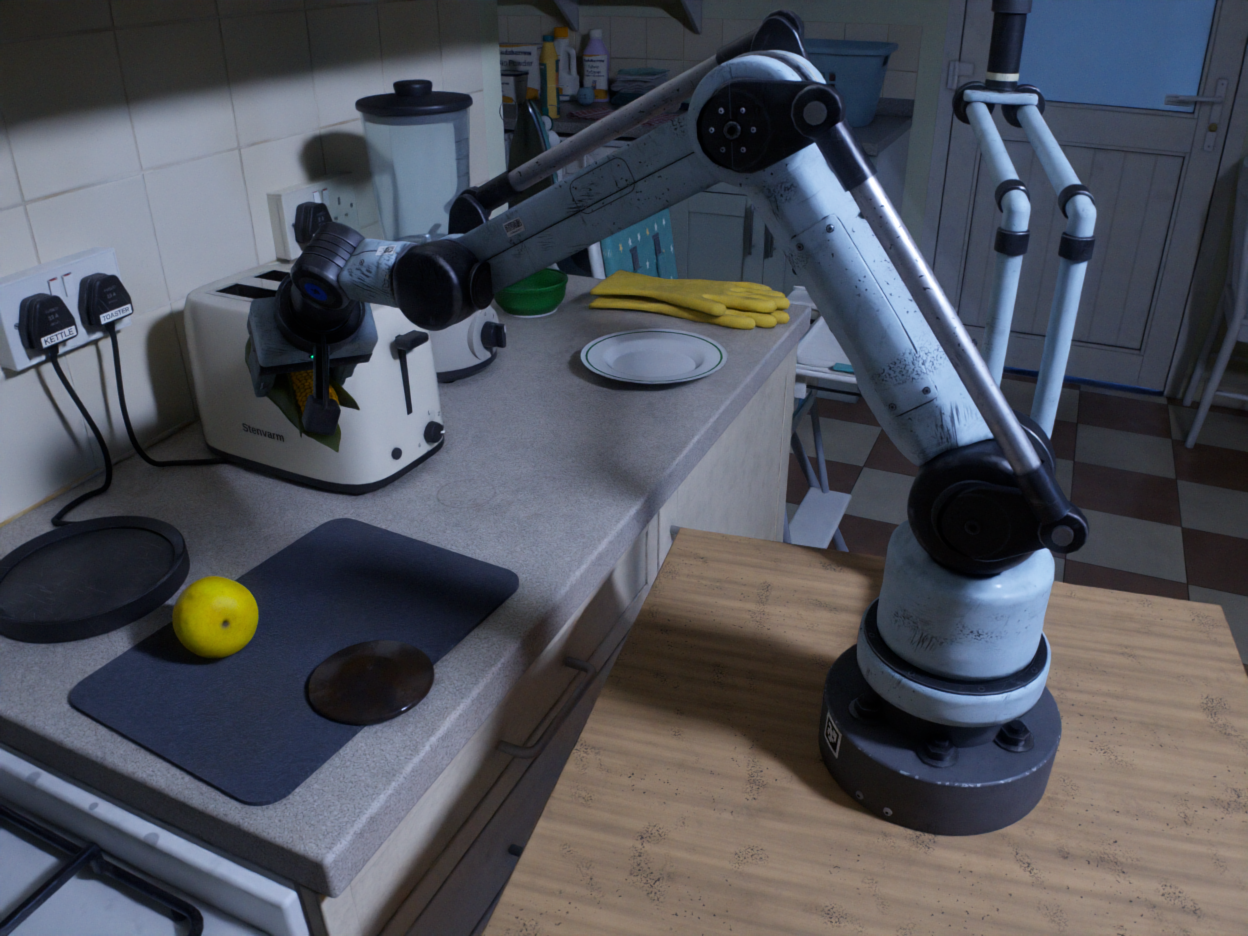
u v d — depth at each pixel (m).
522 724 0.899
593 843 0.605
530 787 0.936
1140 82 3.086
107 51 0.982
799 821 0.619
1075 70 3.150
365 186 1.411
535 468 1.084
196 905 0.623
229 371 1.021
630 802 0.635
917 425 0.543
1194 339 3.346
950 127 3.377
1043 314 3.544
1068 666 0.750
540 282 1.597
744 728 0.695
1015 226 0.664
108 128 1.004
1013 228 0.665
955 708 0.580
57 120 0.947
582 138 0.629
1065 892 0.565
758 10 3.464
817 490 2.261
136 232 1.065
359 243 0.695
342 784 0.671
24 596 0.839
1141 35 3.025
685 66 3.659
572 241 0.627
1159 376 3.450
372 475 1.019
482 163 1.680
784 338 1.447
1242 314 2.864
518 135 2.014
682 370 1.319
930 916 0.554
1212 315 3.287
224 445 1.080
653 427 1.175
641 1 3.618
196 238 1.146
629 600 1.102
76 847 0.643
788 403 1.625
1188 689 0.723
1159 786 0.637
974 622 0.561
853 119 3.169
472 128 1.631
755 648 0.776
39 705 0.737
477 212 0.677
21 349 0.935
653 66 3.709
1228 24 2.895
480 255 0.661
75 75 0.954
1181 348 3.377
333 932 0.663
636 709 0.714
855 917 0.554
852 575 0.865
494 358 1.335
